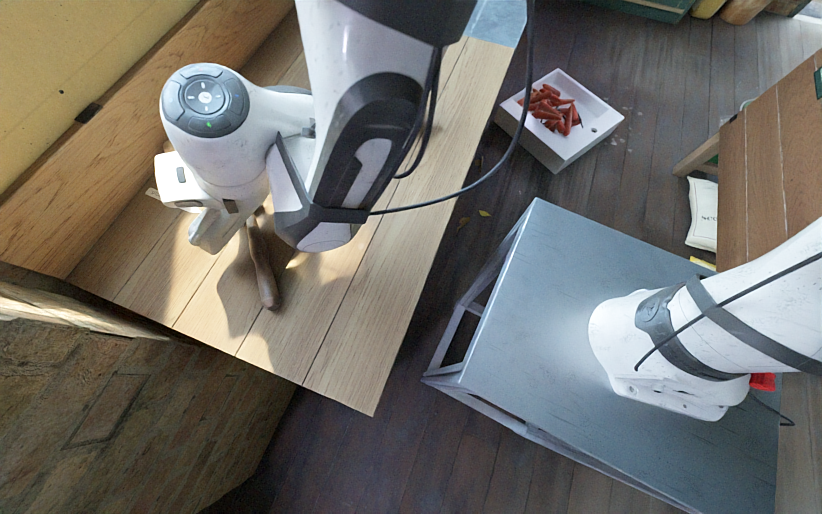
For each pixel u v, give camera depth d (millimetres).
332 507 1123
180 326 482
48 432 378
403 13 142
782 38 2096
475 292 1059
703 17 2140
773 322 271
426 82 171
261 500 1128
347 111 177
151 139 557
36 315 357
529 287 520
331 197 250
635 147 1741
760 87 1925
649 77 1945
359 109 174
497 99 1862
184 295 500
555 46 2041
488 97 665
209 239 419
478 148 1726
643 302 411
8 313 324
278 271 516
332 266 521
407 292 506
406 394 1263
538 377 468
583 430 443
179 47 547
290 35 731
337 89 173
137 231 540
